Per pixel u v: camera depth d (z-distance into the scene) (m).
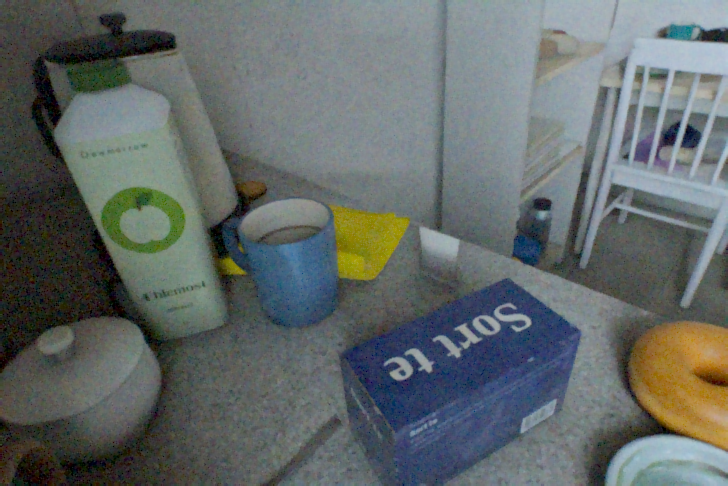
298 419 0.328
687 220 2.102
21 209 0.643
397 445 0.232
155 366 0.324
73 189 0.687
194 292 0.384
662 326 0.327
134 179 0.321
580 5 1.415
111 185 0.319
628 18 1.960
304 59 0.922
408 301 0.425
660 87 1.427
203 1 0.738
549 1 1.469
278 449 0.310
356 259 0.428
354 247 0.498
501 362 0.259
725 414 0.268
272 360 0.377
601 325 0.383
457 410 0.245
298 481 0.290
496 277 0.446
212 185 0.490
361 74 1.055
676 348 0.308
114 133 0.302
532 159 1.328
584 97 1.531
